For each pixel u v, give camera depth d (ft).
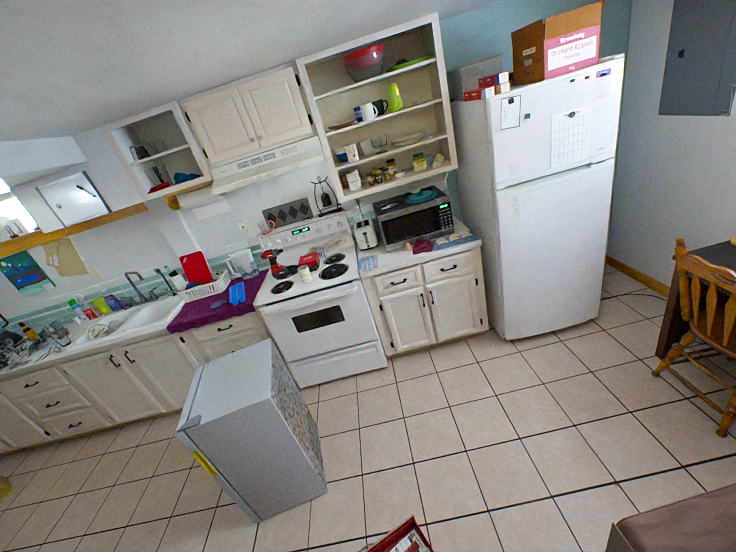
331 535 5.402
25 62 2.665
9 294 8.998
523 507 4.996
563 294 7.178
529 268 6.822
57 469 8.526
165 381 8.285
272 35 4.133
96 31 2.552
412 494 5.613
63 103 4.100
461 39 6.840
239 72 5.601
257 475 5.350
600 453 5.342
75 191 6.773
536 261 6.741
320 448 6.763
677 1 5.823
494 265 7.199
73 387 8.233
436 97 7.017
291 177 7.979
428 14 5.734
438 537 4.967
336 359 8.102
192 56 3.941
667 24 6.129
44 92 3.494
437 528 5.074
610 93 5.338
